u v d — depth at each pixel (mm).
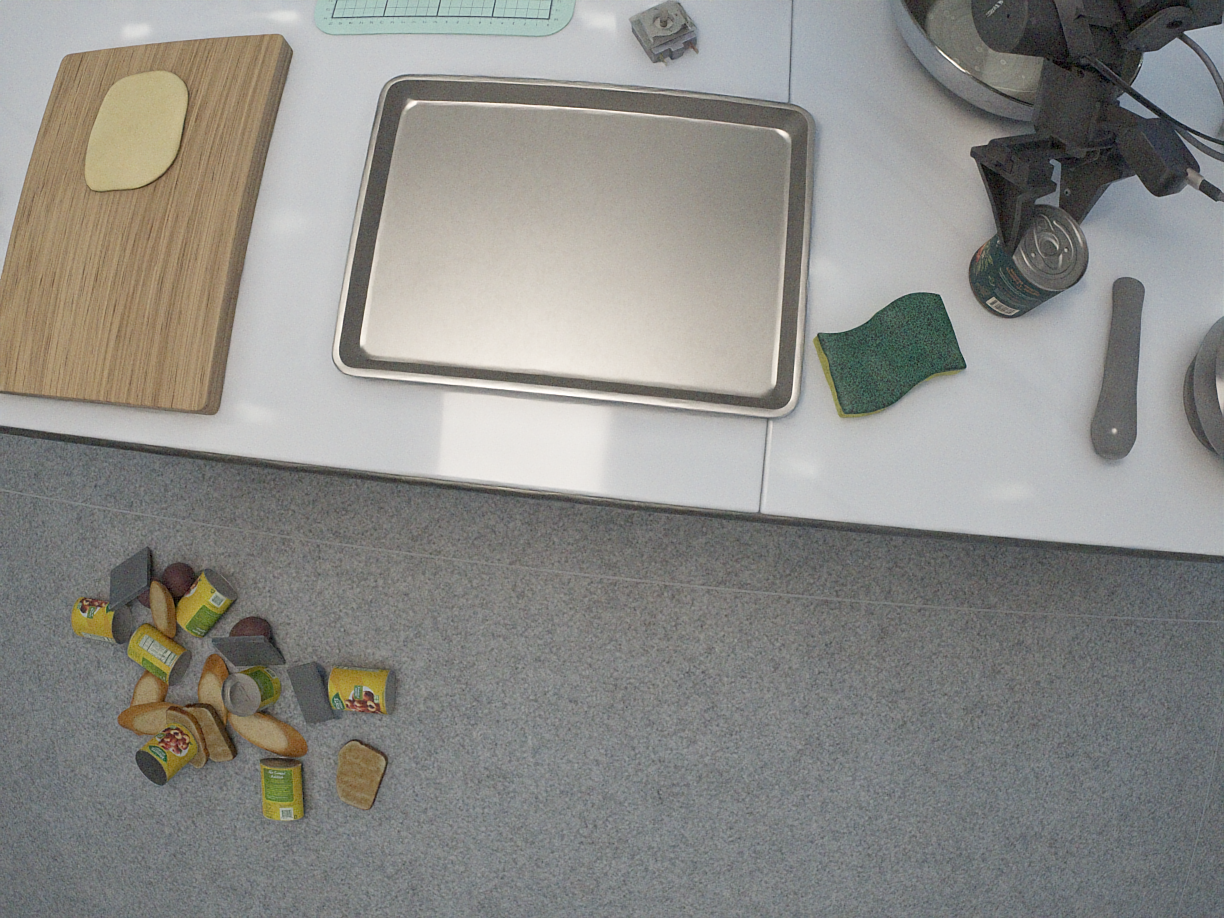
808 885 1497
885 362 686
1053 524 700
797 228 710
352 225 710
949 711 1517
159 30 754
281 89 737
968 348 712
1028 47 485
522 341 719
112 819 1527
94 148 706
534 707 1534
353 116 739
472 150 732
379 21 743
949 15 736
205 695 1522
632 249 723
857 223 722
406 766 1529
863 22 737
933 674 1523
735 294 718
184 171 708
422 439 715
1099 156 593
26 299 703
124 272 702
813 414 711
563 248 724
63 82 721
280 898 1511
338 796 1526
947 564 1538
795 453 709
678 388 712
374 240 725
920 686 1522
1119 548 730
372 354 720
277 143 739
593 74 737
